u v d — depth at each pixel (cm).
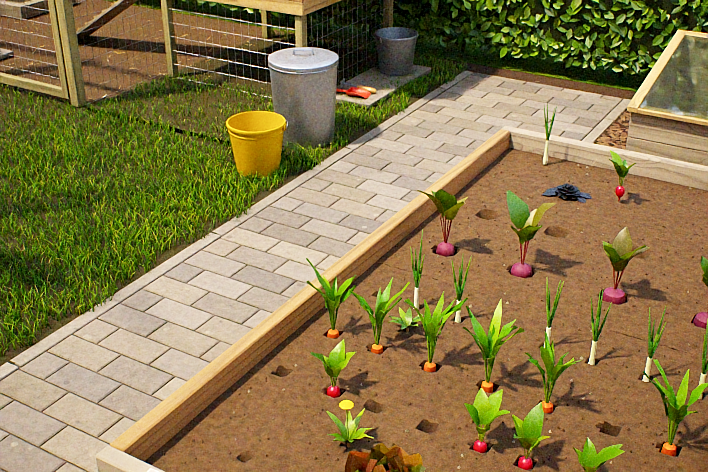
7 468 245.5
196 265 340.4
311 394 193.1
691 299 225.7
